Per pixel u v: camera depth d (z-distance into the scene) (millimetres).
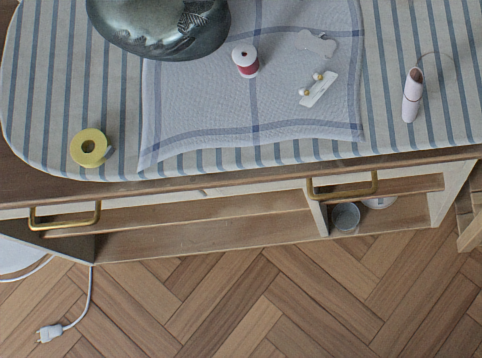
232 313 1606
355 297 1624
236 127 823
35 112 827
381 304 1619
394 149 818
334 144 817
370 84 848
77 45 863
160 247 1553
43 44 863
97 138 800
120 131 819
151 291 1622
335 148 815
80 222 954
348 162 898
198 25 765
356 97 841
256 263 1652
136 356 1564
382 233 1588
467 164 1060
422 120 831
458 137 823
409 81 711
